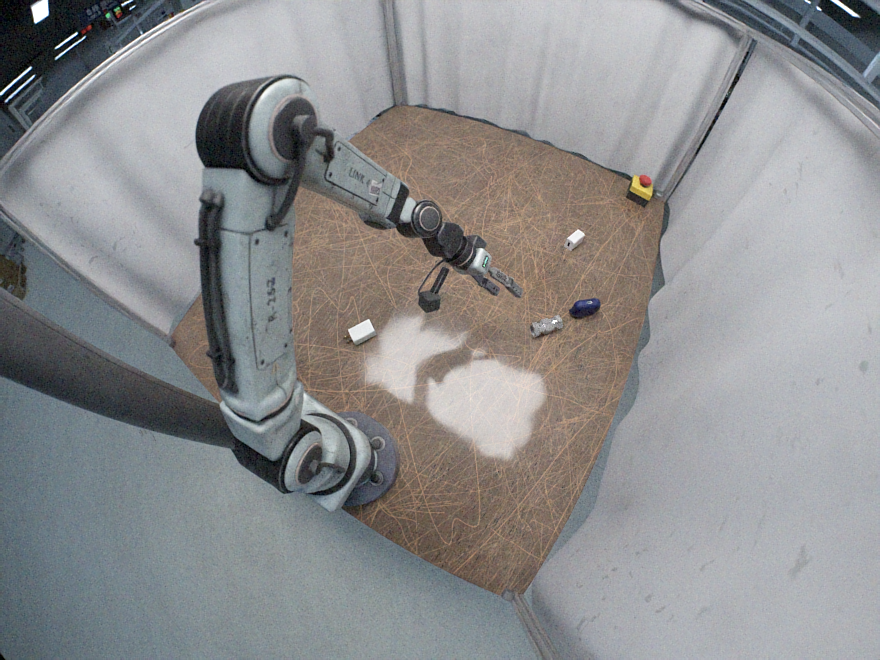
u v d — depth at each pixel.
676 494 0.297
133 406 0.176
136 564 0.877
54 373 0.099
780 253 0.241
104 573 0.786
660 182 0.827
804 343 0.171
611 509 0.441
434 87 0.955
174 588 0.867
